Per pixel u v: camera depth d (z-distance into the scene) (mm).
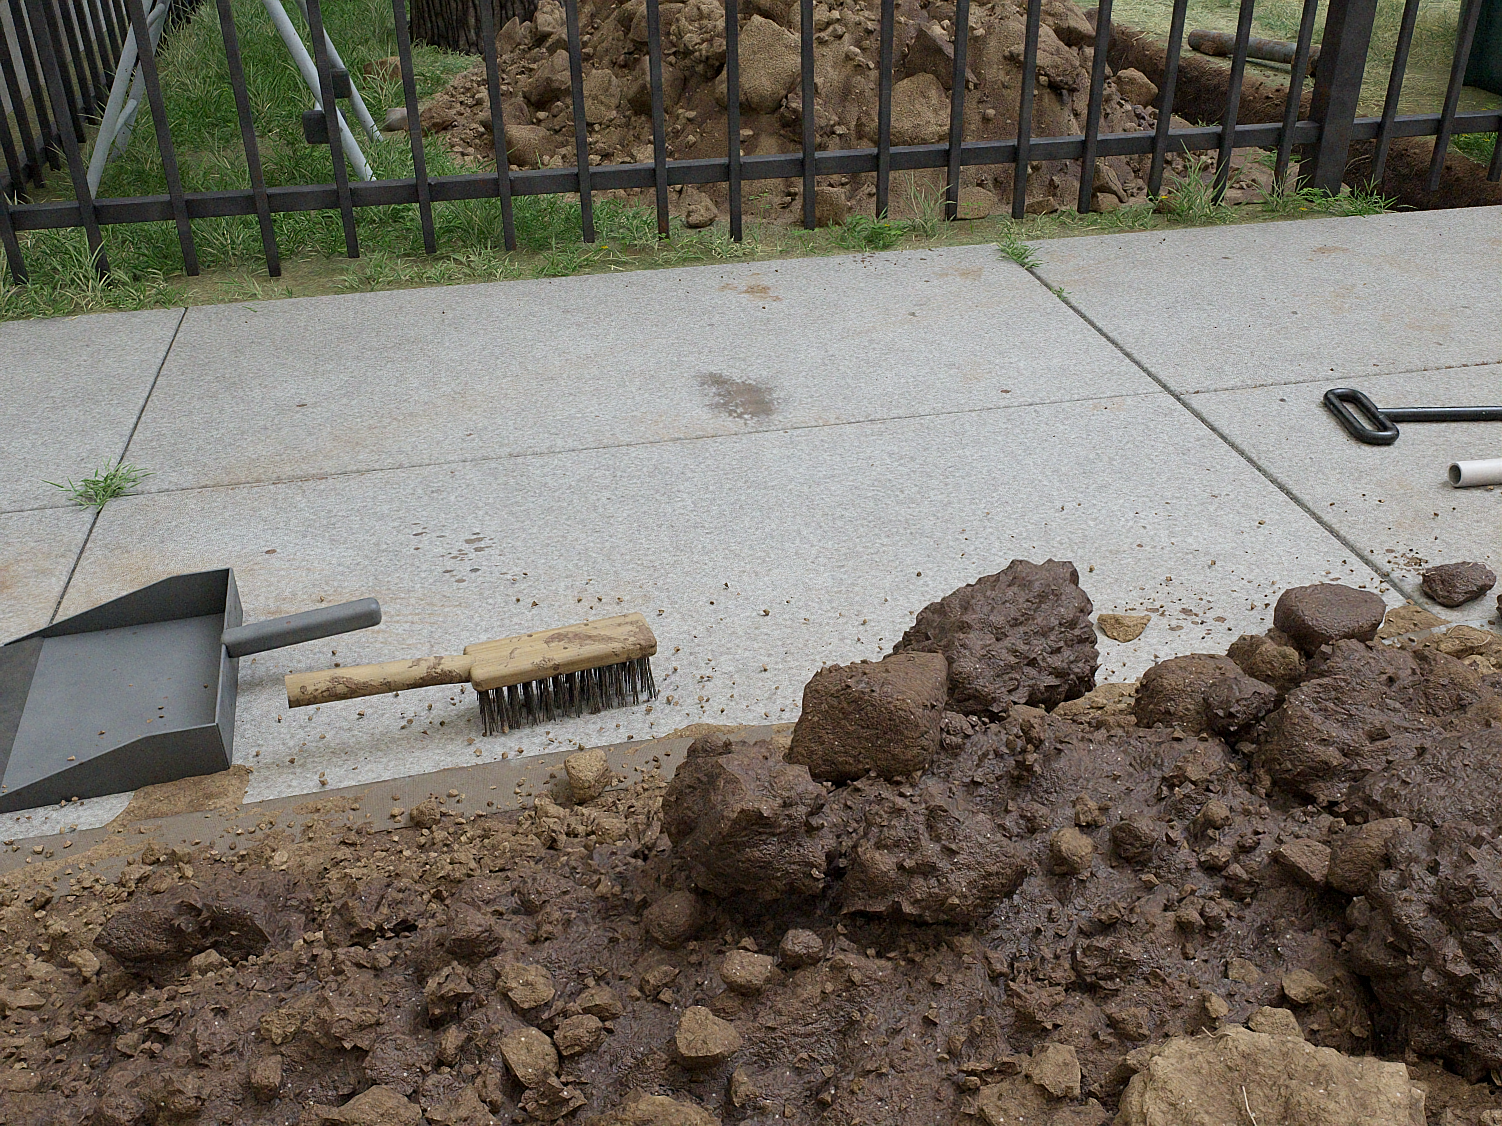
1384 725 660
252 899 778
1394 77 2309
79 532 1392
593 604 1264
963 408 1630
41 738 1093
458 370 1745
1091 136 2248
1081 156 2279
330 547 1360
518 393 1681
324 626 1143
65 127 1928
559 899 576
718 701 1133
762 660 1184
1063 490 1447
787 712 1119
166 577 1223
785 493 1448
